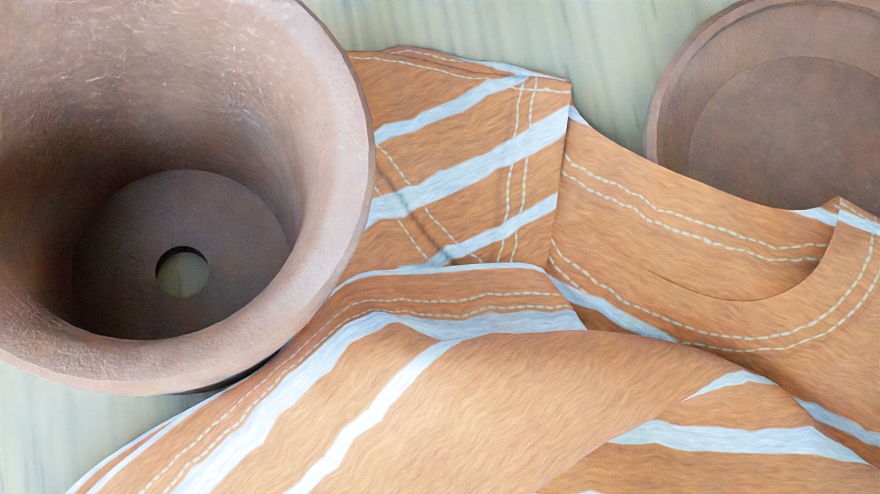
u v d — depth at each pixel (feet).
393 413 1.172
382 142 1.331
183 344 0.986
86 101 1.170
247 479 1.183
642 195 1.313
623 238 1.330
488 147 1.373
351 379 1.178
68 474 1.265
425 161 1.344
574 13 1.442
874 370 1.283
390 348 1.184
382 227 1.303
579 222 1.353
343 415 1.177
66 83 1.130
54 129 1.165
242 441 1.187
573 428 1.189
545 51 1.426
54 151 1.188
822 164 1.389
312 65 1.056
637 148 1.400
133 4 1.087
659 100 1.333
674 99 1.356
